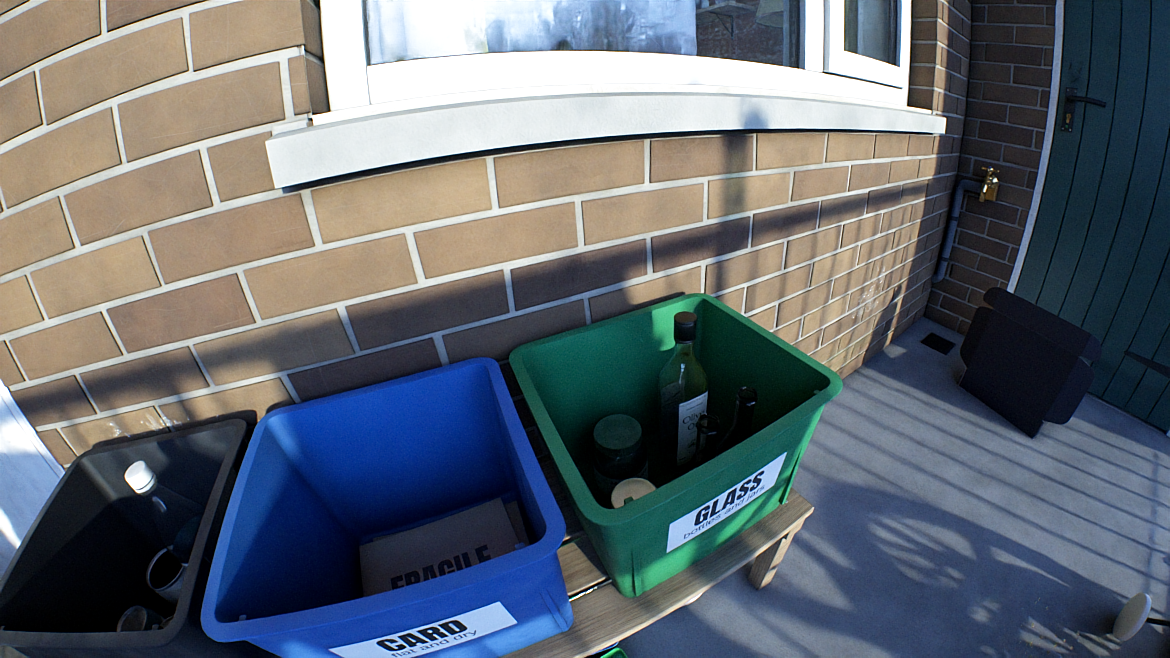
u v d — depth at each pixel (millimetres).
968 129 1179
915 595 524
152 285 260
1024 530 565
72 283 190
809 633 509
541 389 532
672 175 587
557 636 350
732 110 561
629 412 630
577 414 576
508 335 534
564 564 447
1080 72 755
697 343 657
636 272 611
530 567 259
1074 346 701
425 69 441
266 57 279
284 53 289
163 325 276
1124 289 753
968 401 1006
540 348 514
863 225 940
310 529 327
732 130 623
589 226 545
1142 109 605
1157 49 505
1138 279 705
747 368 556
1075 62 760
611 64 569
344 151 330
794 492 540
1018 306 879
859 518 727
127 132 206
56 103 138
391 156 358
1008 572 493
